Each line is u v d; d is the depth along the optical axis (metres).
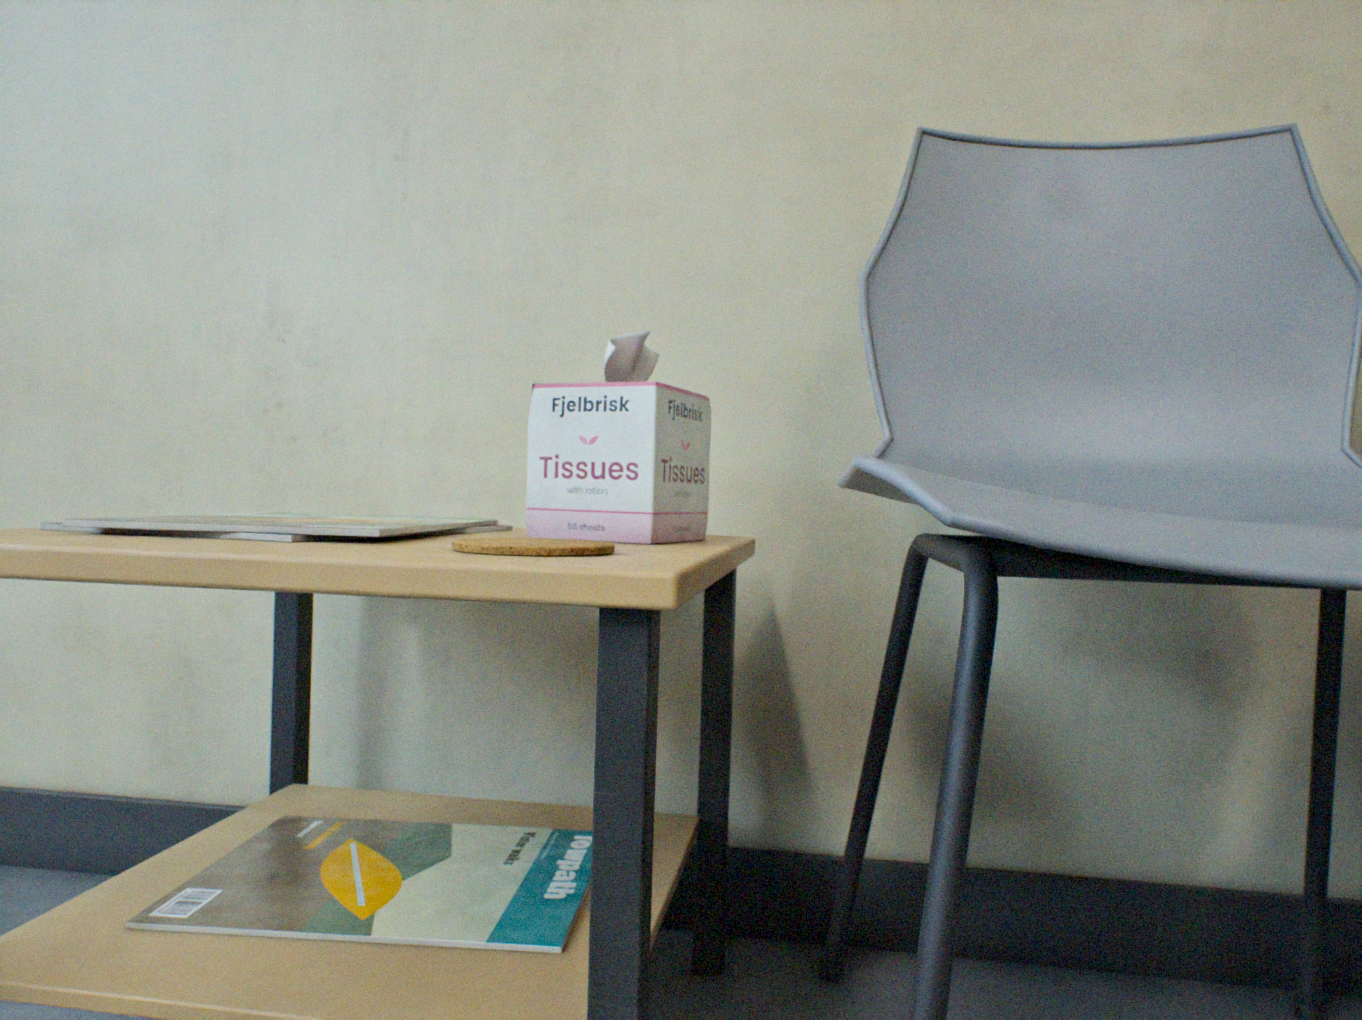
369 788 1.018
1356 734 0.877
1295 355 0.784
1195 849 0.898
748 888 0.947
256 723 1.036
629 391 0.695
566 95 0.981
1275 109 0.883
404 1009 0.534
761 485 0.955
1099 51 0.905
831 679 0.946
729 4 0.956
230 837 0.784
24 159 1.072
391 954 0.596
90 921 0.628
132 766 1.058
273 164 1.029
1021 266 0.831
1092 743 0.911
